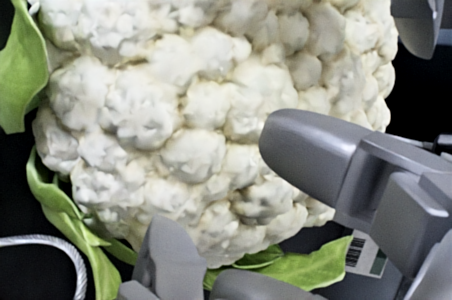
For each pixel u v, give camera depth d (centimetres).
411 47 29.5
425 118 58.9
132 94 27.2
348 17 32.8
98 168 28.6
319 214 35.5
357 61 32.2
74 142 29.2
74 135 28.7
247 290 27.4
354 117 33.0
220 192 29.6
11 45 28.1
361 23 32.9
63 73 27.9
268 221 31.6
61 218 30.7
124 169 28.7
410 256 22.2
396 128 58.5
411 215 22.3
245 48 28.6
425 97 56.4
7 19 34.8
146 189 29.0
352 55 32.3
